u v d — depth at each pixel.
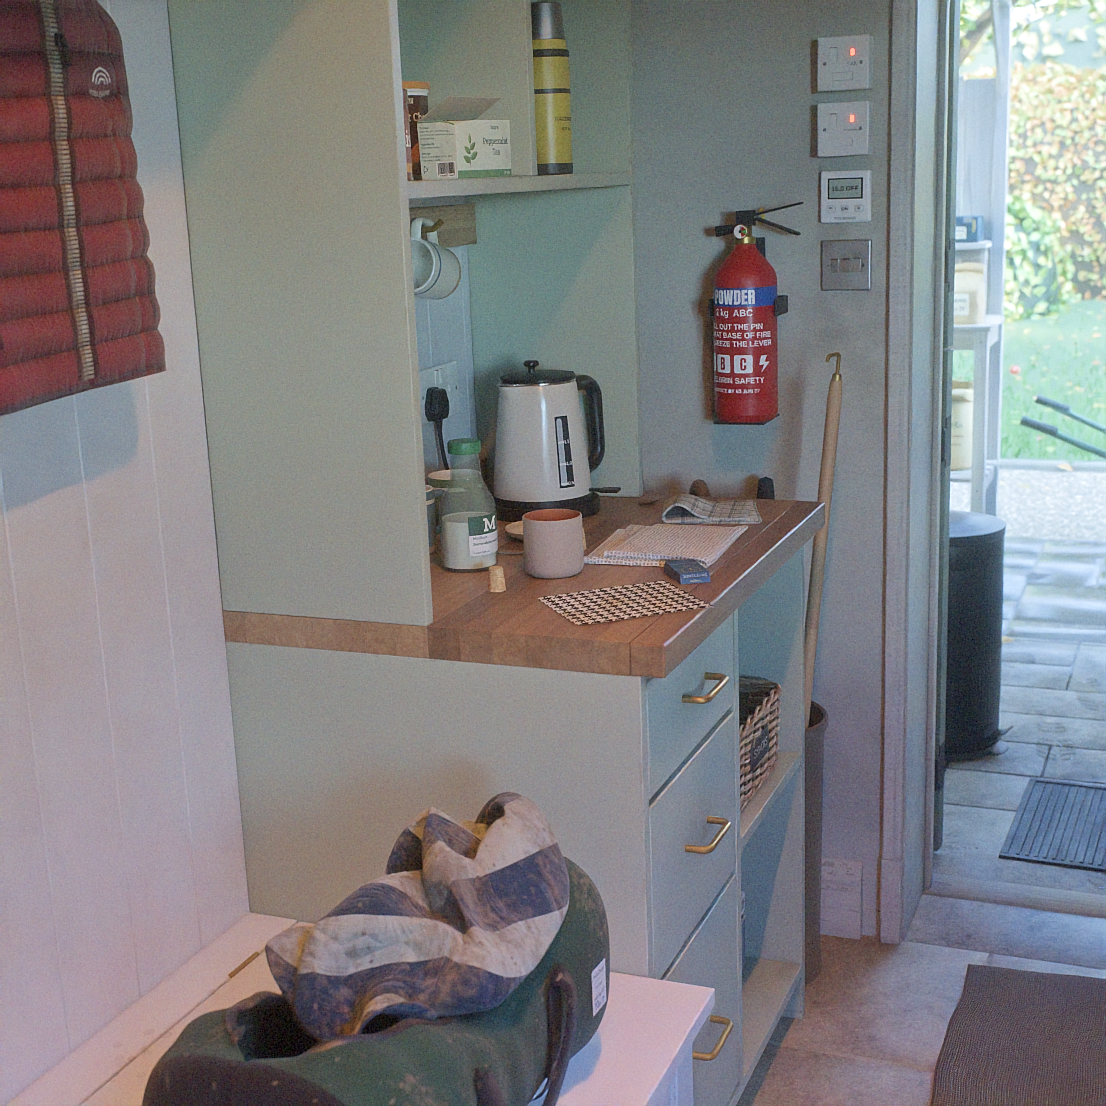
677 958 2.023
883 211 2.681
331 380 1.875
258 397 1.919
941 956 2.913
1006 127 5.615
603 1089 1.670
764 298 2.695
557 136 2.362
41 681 1.701
